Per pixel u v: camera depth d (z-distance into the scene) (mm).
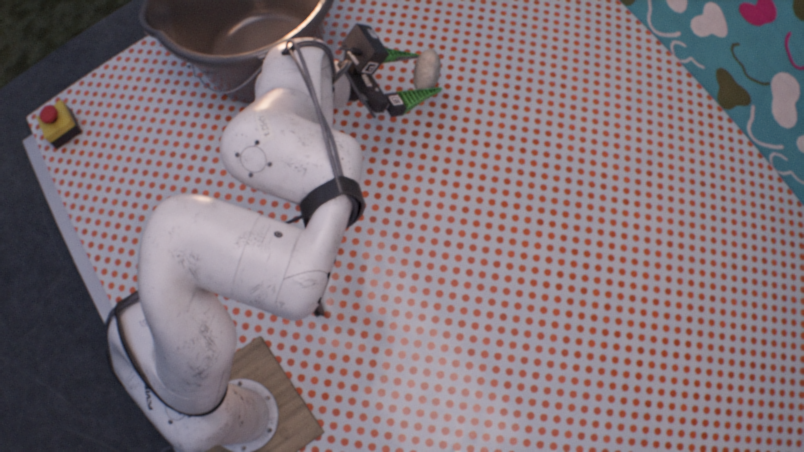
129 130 1169
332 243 547
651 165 1150
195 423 687
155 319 511
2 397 1713
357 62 889
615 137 1168
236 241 516
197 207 520
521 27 1247
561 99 1193
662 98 1198
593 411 1007
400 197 1125
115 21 2156
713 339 1044
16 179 1949
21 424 1689
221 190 1128
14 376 1735
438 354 1037
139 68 1215
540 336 1047
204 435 691
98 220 1109
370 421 1002
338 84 904
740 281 1078
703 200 1129
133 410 1715
